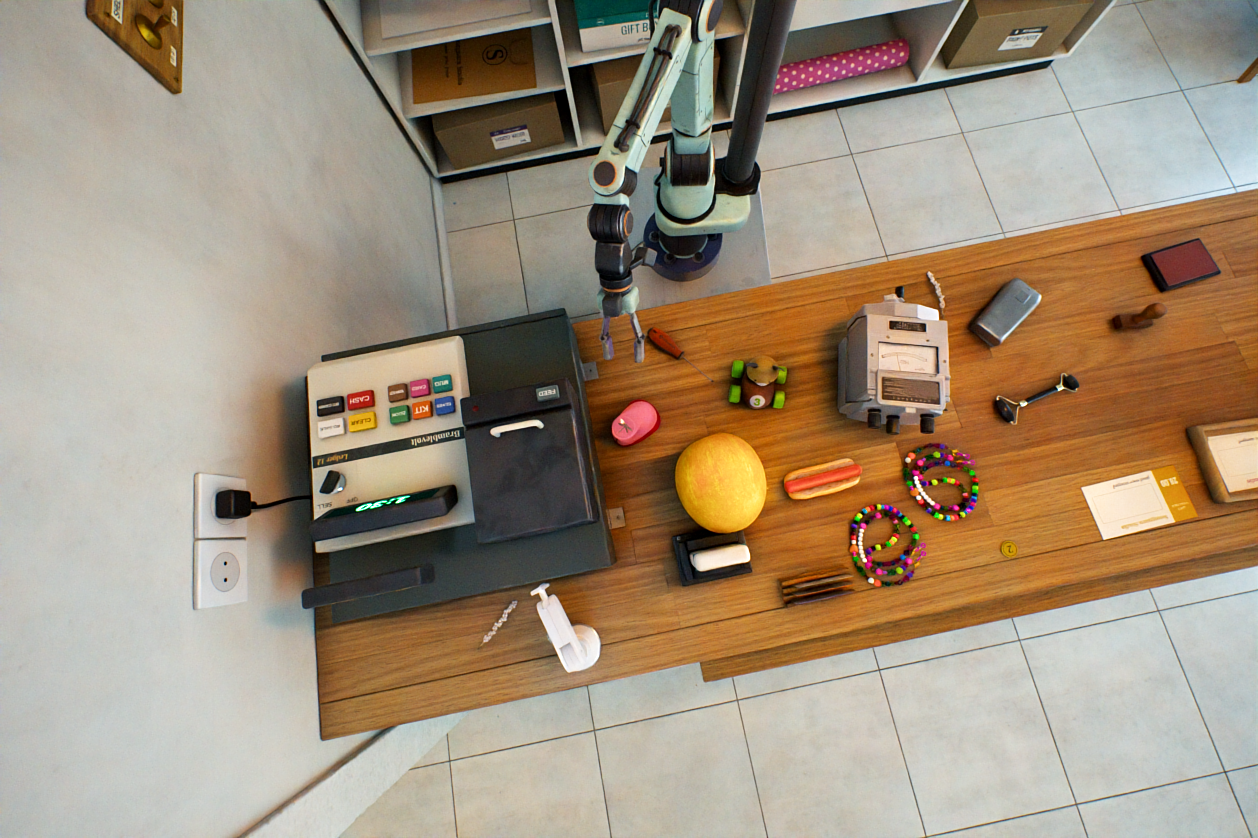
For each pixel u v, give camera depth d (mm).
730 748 1641
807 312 1000
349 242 1292
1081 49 2220
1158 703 1635
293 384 966
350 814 861
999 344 953
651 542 908
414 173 1886
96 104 680
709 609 879
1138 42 2219
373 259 1408
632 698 1683
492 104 1872
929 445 933
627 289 760
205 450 742
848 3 1659
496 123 1884
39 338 558
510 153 2036
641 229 1236
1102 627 1691
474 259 2071
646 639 871
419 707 857
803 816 1592
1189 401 938
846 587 859
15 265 549
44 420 547
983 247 1020
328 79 1355
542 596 821
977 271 1009
